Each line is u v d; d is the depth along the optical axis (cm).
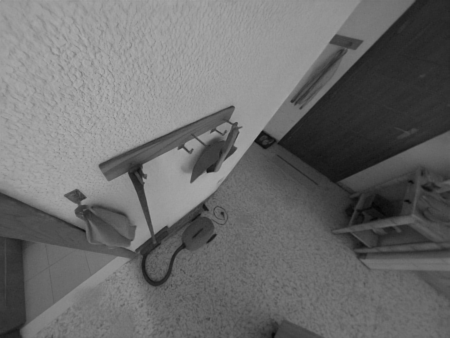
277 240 168.8
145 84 23.5
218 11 22.6
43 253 143.2
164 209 89.8
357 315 134.1
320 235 176.4
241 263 151.8
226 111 45.3
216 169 59.5
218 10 22.4
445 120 137.9
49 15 13.0
